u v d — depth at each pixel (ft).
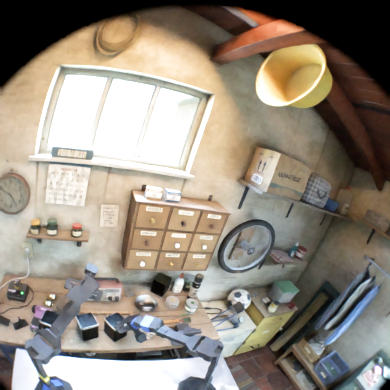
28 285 3.761
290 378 5.976
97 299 2.499
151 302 4.657
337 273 6.460
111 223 4.130
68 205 3.644
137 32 2.133
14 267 3.758
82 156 3.243
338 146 5.114
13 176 2.787
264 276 6.964
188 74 3.045
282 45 1.636
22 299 3.265
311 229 6.598
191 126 4.004
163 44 2.537
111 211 4.000
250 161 4.485
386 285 4.618
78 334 3.294
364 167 5.344
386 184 4.760
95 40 2.080
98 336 3.399
